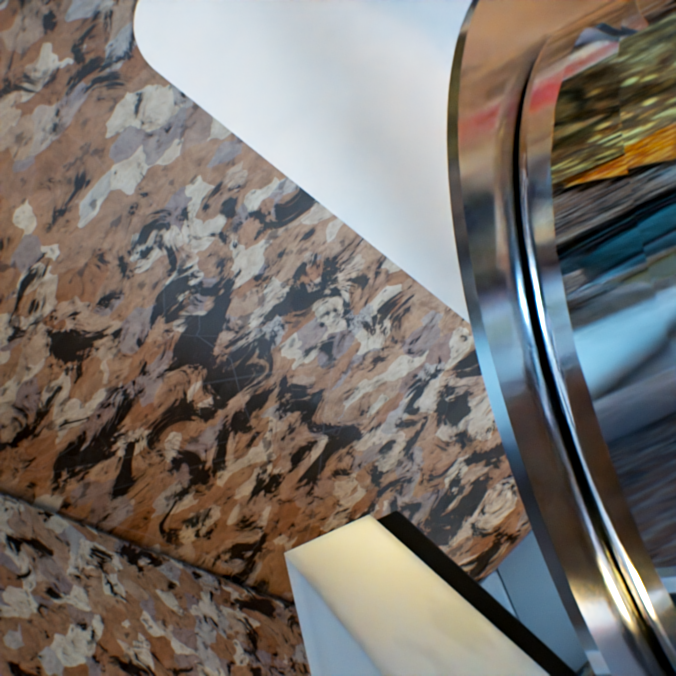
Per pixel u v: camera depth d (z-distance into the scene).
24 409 0.252
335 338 0.257
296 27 0.124
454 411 0.272
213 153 0.232
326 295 0.252
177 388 0.256
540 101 0.092
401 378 0.265
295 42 0.125
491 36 0.094
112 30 0.217
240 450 0.267
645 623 0.082
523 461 0.077
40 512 0.261
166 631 0.257
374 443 0.273
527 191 0.087
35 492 0.263
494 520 0.290
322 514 0.280
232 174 0.235
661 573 0.080
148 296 0.245
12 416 0.253
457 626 0.082
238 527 0.278
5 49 0.215
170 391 0.257
